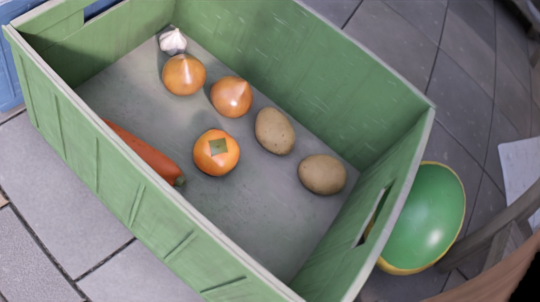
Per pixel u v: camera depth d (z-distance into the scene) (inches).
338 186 18.58
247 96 23.00
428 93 26.64
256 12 22.82
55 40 21.16
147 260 18.77
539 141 18.02
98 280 17.85
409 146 14.15
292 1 20.19
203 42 28.29
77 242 19.53
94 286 17.58
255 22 23.26
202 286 15.30
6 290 17.05
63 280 17.80
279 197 19.96
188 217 11.86
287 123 21.59
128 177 14.89
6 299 16.80
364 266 9.51
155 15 27.62
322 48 19.78
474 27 33.80
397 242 13.32
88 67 25.33
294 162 21.63
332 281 11.13
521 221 7.07
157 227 15.47
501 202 15.93
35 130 24.91
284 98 24.00
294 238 17.91
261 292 10.70
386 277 15.60
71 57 23.24
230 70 27.14
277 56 22.97
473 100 25.37
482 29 33.59
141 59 27.76
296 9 20.20
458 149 21.73
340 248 13.55
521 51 30.37
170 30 29.91
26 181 22.22
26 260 18.54
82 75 25.40
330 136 21.78
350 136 20.32
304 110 22.90
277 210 19.35
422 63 29.34
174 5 28.86
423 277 14.47
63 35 21.41
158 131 23.54
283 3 20.79
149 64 27.44
